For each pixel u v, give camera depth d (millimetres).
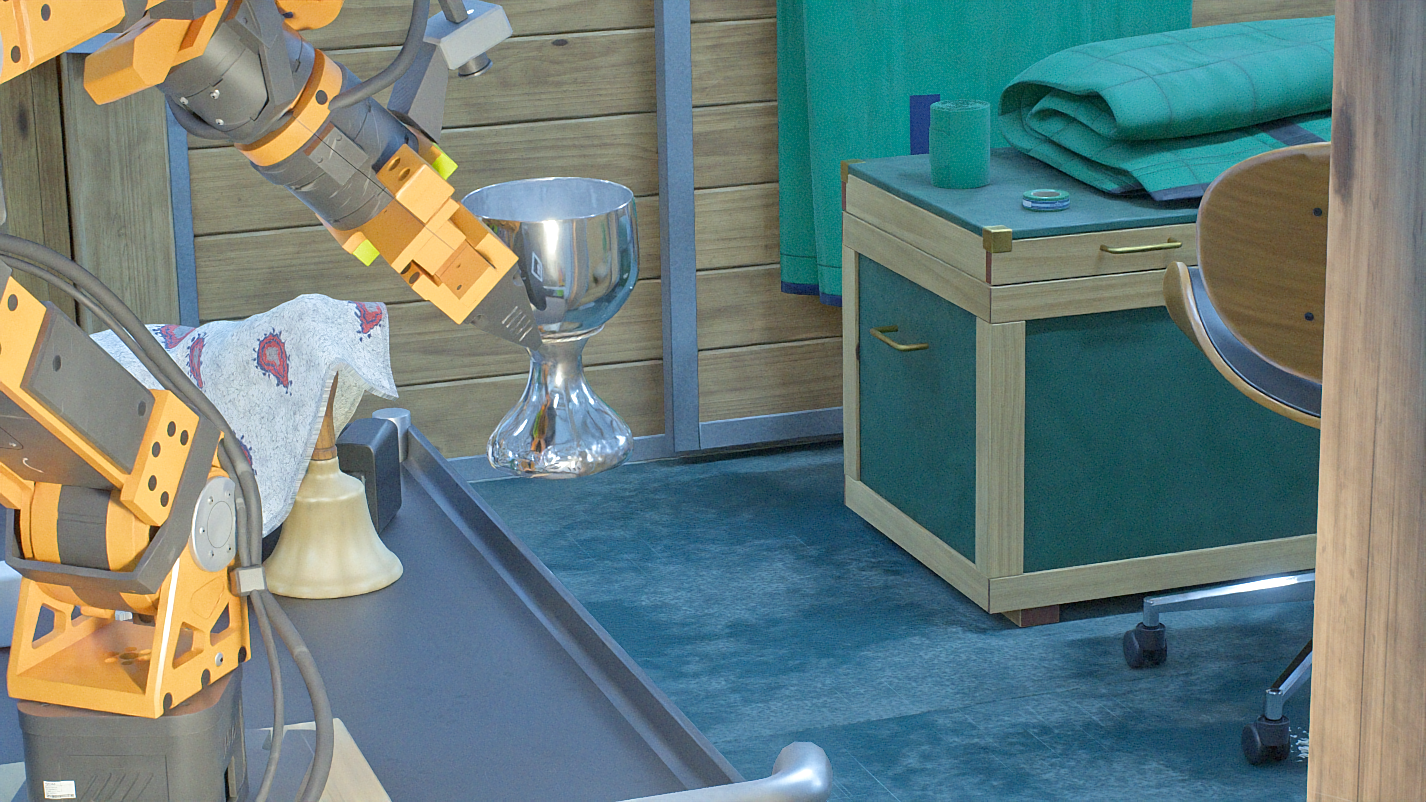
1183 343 4048
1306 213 3383
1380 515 1001
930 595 4217
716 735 3723
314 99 1319
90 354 1180
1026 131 4388
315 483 1668
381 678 1534
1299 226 3394
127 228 4507
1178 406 4070
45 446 1201
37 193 4550
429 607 1638
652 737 1444
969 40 4616
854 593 4232
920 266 4146
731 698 3845
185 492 1246
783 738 3709
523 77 4664
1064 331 3983
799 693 3858
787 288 4759
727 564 4367
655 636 4076
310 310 1640
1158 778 3561
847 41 4575
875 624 4105
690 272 4758
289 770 1361
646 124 4751
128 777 1261
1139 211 4006
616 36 4697
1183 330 3736
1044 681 3881
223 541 1276
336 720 1448
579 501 4680
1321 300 3419
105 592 1261
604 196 1461
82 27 1155
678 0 4638
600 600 4225
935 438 4183
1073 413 4019
